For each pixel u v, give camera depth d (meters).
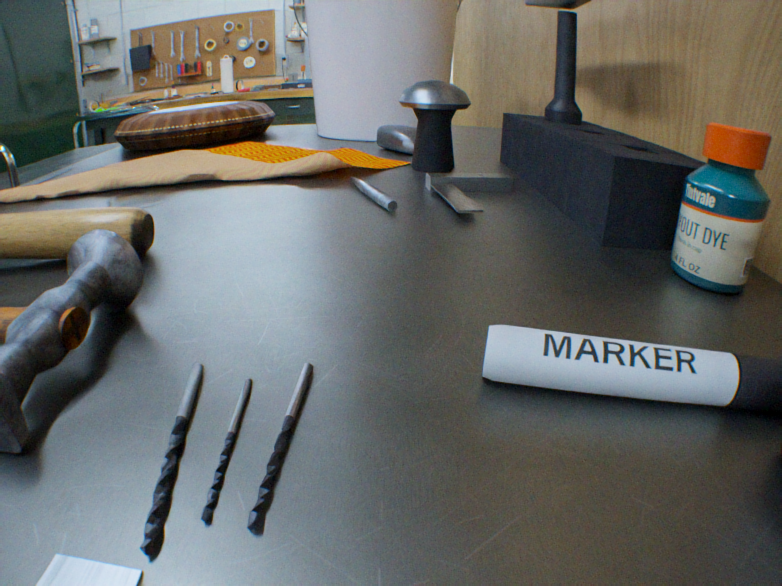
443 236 0.293
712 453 0.118
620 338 0.182
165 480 0.112
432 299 0.215
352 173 0.465
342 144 0.654
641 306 0.209
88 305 0.166
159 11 3.463
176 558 0.093
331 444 0.132
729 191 0.199
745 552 0.087
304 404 0.148
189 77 3.748
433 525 0.106
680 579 0.083
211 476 0.118
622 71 0.447
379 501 0.113
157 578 0.087
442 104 0.424
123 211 0.252
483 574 0.092
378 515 0.109
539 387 0.155
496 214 0.340
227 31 3.569
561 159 0.348
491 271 0.244
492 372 0.150
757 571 0.083
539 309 0.206
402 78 0.634
